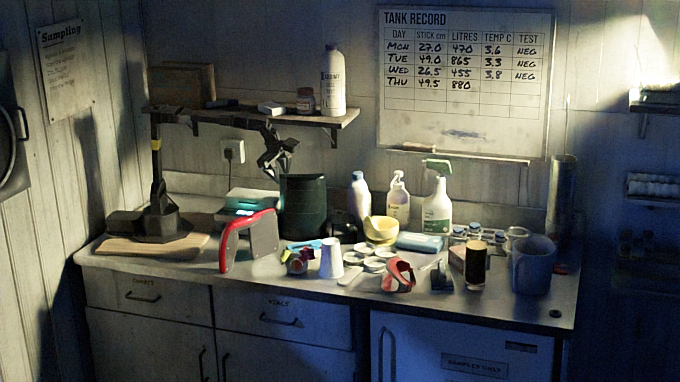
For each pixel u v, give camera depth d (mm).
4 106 2126
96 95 2717
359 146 2817
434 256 2553
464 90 2605
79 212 2688
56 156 2547
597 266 2678
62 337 2663
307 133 2868
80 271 2724
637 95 2366
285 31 2761
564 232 2556
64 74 2533
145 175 3059
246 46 2830
